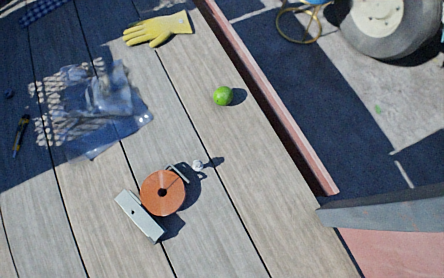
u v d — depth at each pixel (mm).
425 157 1417
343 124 1480
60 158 643
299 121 1478
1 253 547
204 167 646
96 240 576
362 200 434
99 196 613
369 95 1557
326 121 1483
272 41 1682
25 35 793
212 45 782
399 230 326
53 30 799
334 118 1492
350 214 446
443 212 238
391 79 1609
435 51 1724
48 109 693
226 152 661
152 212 571
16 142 647
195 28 804
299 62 1627
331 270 565
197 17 822
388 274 446
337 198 1326
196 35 794
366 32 1510
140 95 714
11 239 563
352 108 1520
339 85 1576
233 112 703
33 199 602
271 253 578
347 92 1559
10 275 529
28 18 817
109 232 584
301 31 1722
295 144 726
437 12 1084
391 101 1548
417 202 273
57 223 585
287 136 750
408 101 1554
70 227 585
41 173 627
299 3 1823
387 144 1443
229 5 1791
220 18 847
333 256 577
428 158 1416
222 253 576
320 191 705
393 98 1557
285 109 723
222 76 743
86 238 576
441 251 288
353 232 522
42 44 777
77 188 618
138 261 564
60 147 654
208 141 671
